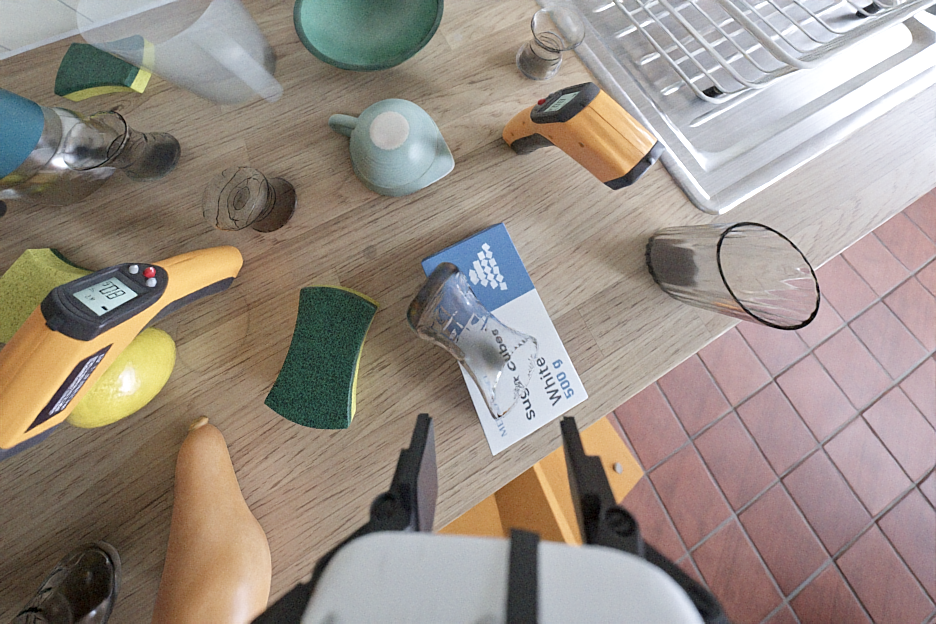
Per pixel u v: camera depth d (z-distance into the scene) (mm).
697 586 98
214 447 255
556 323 304
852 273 1091
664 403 960
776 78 323
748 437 927
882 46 427
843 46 284
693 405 957
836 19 446
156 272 239
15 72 426
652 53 426
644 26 446
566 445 142
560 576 88
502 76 413
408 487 130
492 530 851
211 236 340
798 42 432
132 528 253
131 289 221
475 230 338
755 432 931
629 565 90
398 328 304
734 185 350
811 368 989
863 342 1014
